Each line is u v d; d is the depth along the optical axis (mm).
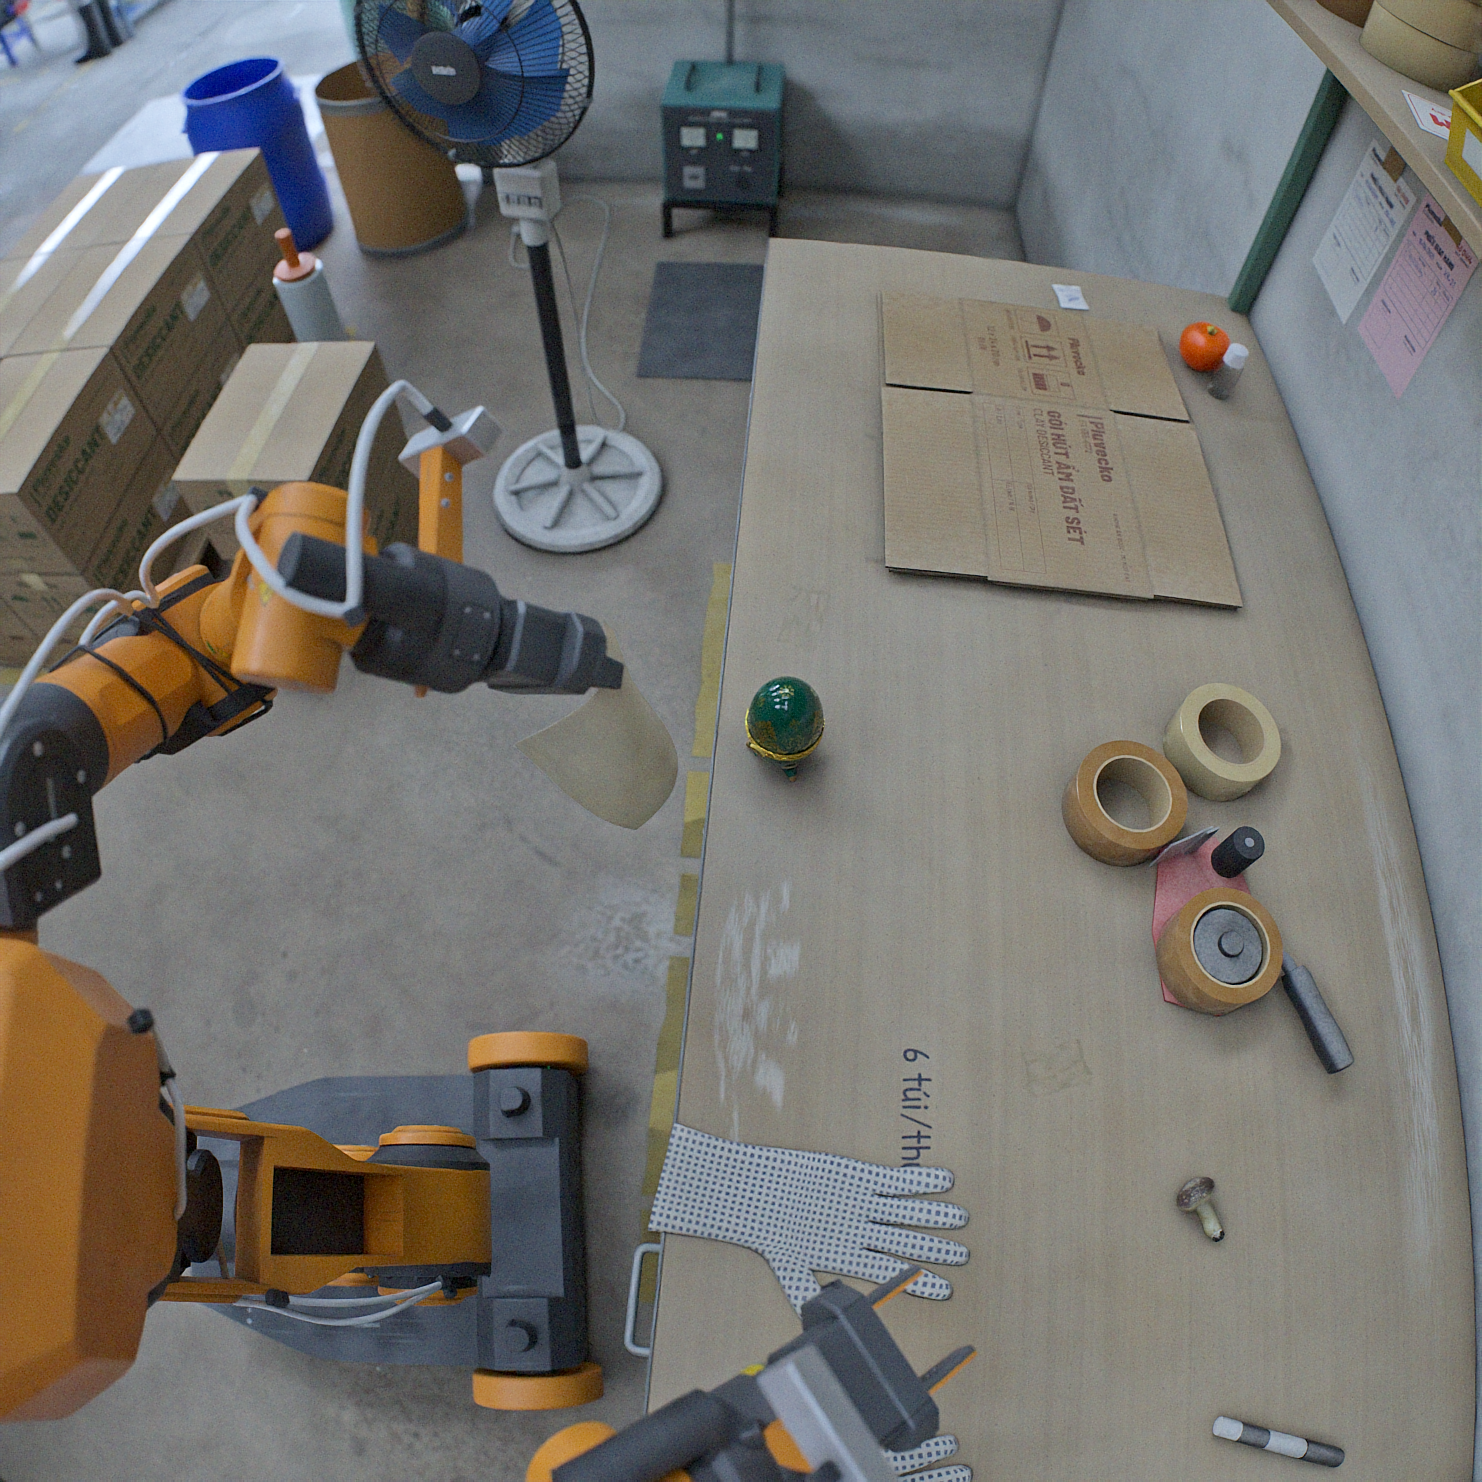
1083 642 1000
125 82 3759
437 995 1654
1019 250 2763
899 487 1081
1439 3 553
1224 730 948
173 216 1841
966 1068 787
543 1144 1356
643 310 2572
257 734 1910
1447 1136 734
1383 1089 761
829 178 2871
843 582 1035
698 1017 810
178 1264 623
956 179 2815
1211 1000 762
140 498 1796
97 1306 395
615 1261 1440
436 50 1135
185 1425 1263
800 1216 723
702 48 2496
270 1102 1392
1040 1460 626
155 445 1820
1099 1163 744
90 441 1603
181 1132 563
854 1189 734
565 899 1746
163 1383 1295
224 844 1789
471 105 1216
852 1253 709
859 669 981
